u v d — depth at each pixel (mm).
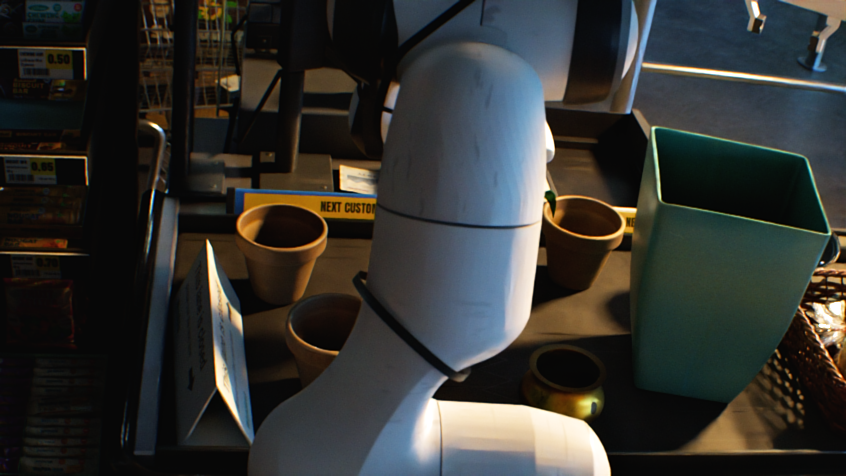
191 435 1284
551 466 826
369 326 790
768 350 1427
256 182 1738
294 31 1617
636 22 835
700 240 1329
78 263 1580
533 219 781
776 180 1497
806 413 1525
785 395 1548
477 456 815
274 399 1361
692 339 1423
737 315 1394
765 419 1499
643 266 1366
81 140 1544
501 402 1433
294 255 1438
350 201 1662
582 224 1677
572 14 801
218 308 1359
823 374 1483
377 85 806
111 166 1788
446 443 814
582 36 801
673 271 1358
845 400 1443
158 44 3040
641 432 1435
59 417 1942
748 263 1346
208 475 1210
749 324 1402
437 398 1417
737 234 1322
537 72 816
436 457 807
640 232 1431
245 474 1227
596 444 855
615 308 1638
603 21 803
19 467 1864
